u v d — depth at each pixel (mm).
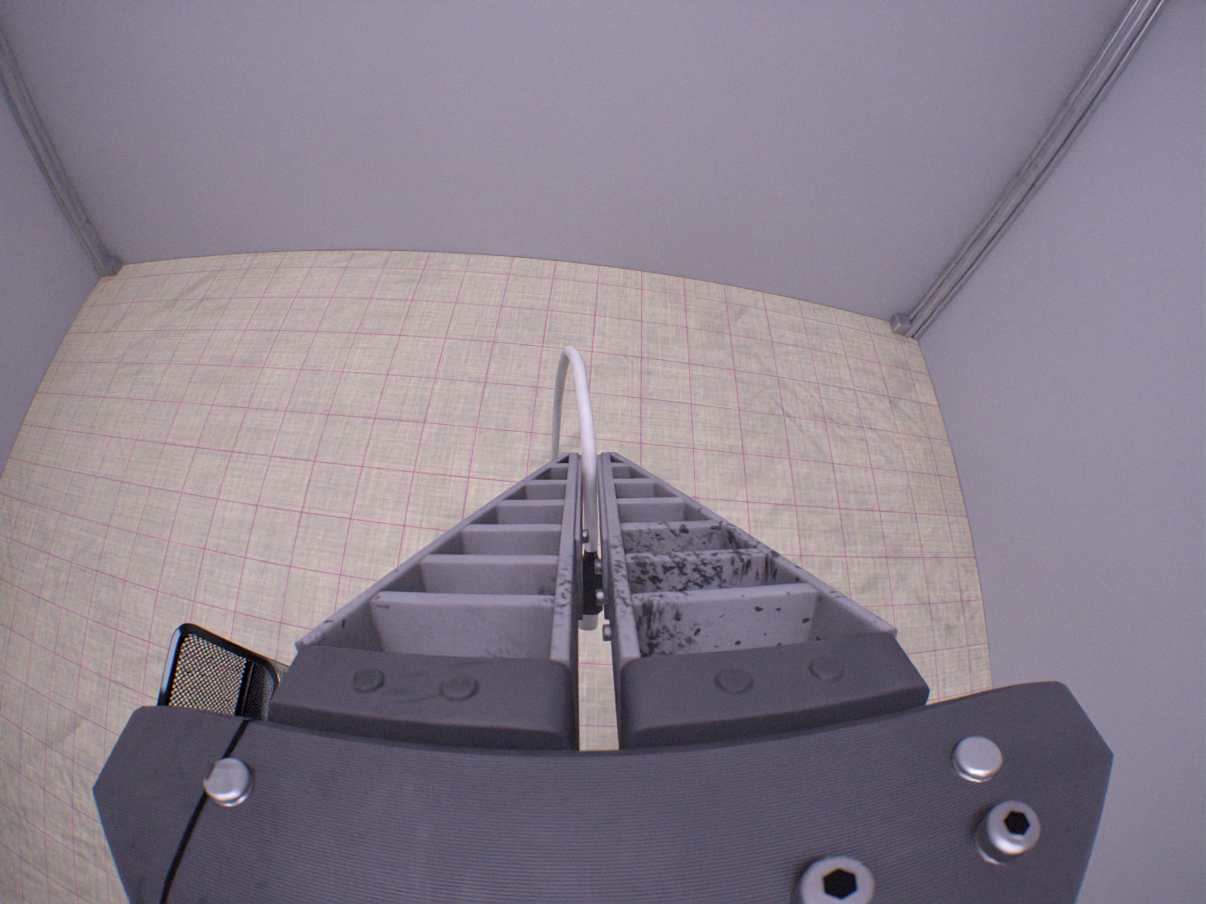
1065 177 319
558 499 133
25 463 287
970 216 425
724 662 65
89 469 313
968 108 319
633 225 477
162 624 284
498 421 423
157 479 332
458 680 59
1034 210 367
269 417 383
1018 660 368
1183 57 150
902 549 441
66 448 311
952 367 511
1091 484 316
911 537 448
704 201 450
